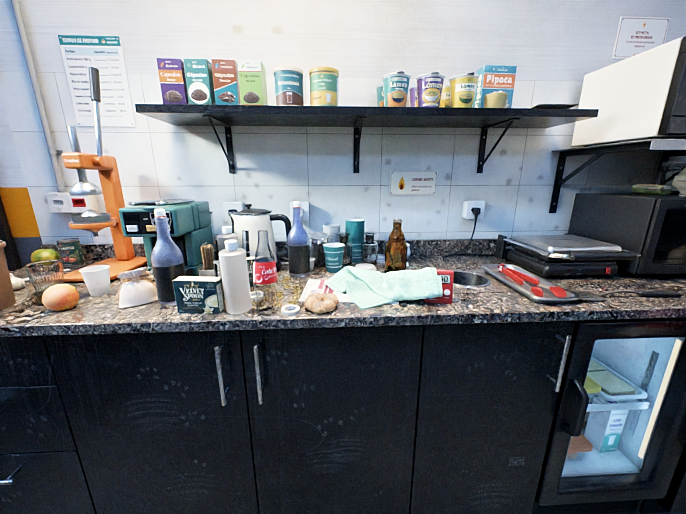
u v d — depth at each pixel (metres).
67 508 0.881
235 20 1.061
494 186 1.271
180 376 0.786
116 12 1.035
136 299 0.792
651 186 1.101
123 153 1.155
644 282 0.974
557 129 1.223
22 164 1.145
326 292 0.881
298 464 0.887
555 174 1.272
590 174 1.280
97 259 1.236
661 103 0.878
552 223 1.329
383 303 0.800
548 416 0.892
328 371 0.808
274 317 0.734
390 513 0.961
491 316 0.761
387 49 1.112
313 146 1.187
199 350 0.769
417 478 0.928
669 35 1.154
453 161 1.234
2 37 1.036
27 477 0.844
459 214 1.294
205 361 0.779
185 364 0.778
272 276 0.723
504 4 1.095
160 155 1.164
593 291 0.898
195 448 0.850
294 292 0.880
